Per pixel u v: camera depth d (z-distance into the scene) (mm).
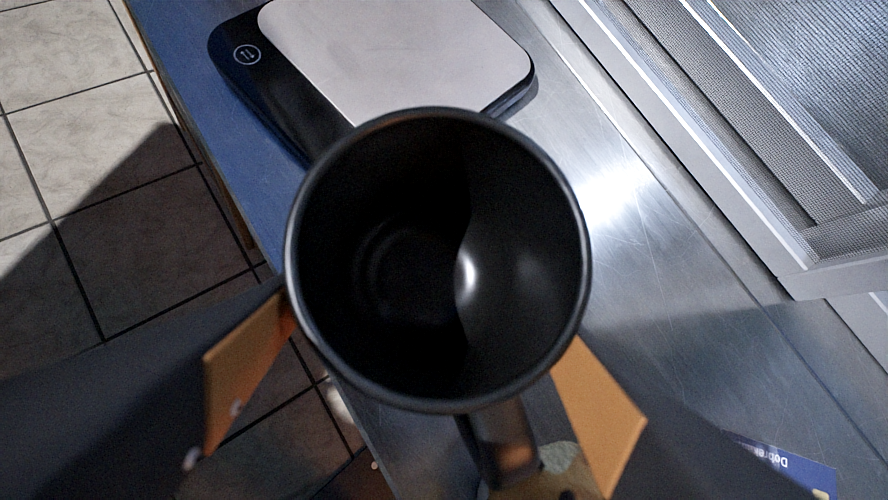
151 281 1013
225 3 251
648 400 71
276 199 216
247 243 1037
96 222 1033
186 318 67
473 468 191
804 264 243
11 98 1093
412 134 106
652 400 71
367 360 106
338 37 236
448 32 255
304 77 225
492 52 257
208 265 1053
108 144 1105
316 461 953
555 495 134
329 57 230
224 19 247
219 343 63
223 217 1103
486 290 172
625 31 282
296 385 1000
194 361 57
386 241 174
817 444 232
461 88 242
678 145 275
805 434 232
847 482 227
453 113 99
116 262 1011
